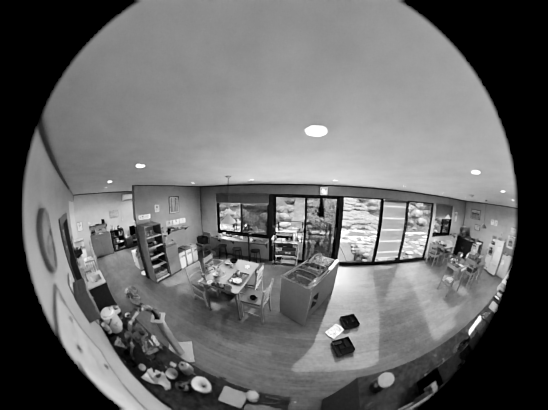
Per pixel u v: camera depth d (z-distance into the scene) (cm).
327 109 37.2
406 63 7.5
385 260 353.5
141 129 37.2
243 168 159.0
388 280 261.2
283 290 213.1
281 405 27.5
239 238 448.3
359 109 32.6
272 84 27.5
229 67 20.1
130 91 15.4
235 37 11.6
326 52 14.3
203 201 487.9
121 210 385.5
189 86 23.8
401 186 216.0
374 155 75.4
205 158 103.9
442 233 263.4
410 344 68.2
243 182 362.2
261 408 24.7
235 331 169.4
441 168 52.2
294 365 106.9
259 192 430.4
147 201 273.2
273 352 131.9
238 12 5.7
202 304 222.9
